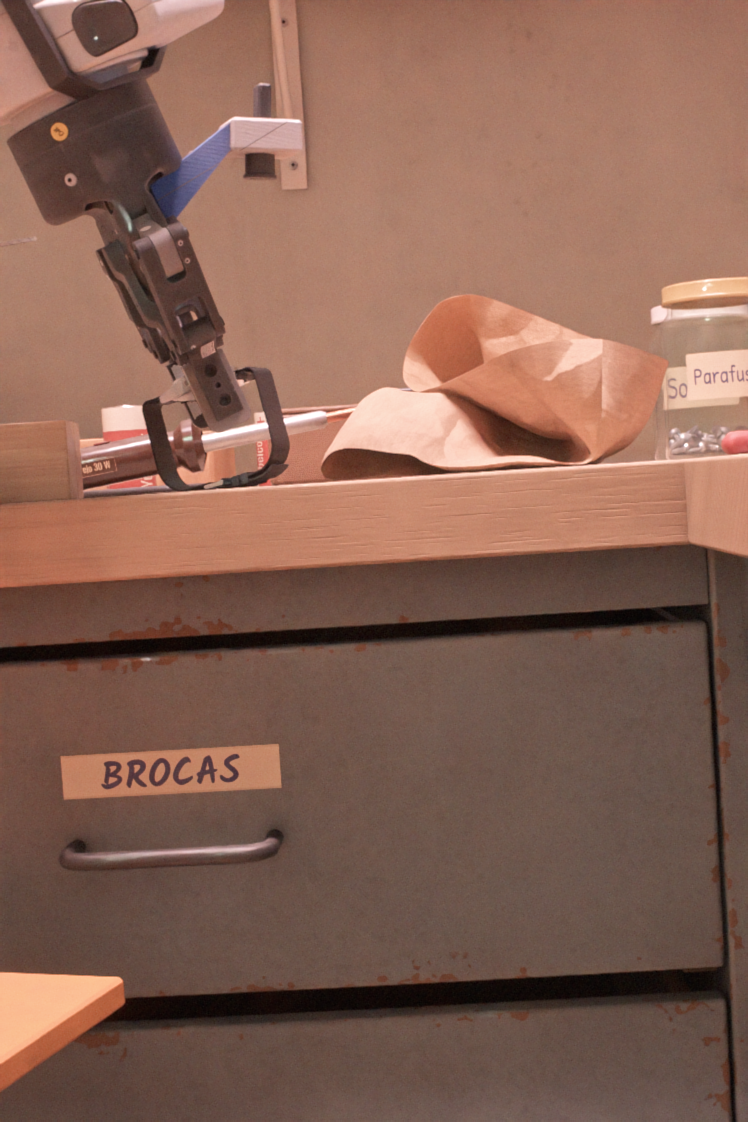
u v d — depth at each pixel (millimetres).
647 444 1383
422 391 928
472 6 1371
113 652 1304
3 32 751
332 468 909
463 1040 822
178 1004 1316
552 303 1381
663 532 770
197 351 794
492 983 1305
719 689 808
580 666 810
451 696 814
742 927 813
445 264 1382
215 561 779
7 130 1391
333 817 819
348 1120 826
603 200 1375
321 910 822
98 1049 830
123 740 821
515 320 951
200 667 818
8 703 823
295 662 816
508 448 916
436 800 817
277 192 1385
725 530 665
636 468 769
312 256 1386
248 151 816
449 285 1383
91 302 1396
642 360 856
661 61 1367
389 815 818
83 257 1394
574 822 814
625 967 817
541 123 1373
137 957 826
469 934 819
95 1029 833
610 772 812
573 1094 821
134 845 824
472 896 818
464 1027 822
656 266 1376
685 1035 817
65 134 769
